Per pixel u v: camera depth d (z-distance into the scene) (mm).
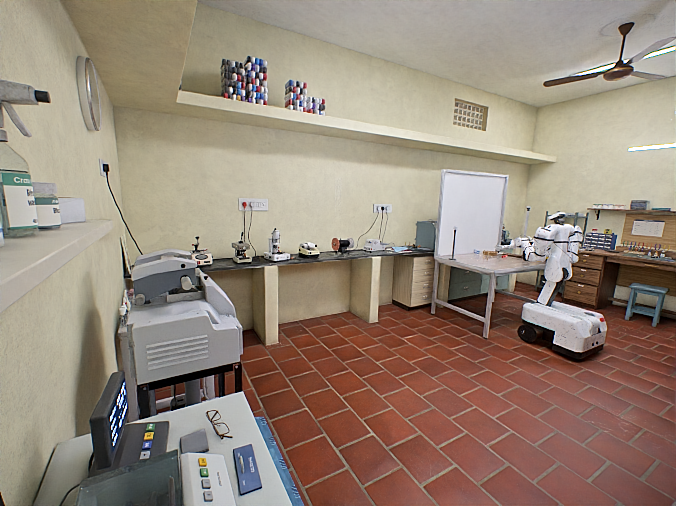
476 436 1902
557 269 3026
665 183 3980
